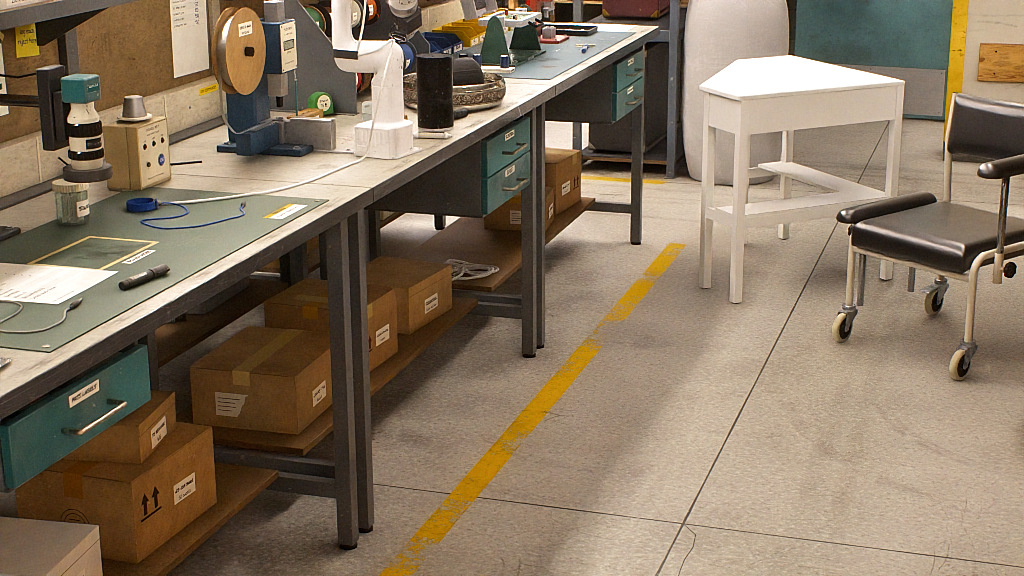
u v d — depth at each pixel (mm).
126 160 3680
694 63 7607
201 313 5136
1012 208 7227
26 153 3694
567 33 6169
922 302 5862
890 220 5291
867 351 5337
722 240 6723
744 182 5730
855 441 4579
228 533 4021
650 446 4553
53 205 3565
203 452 3663
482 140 5015
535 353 5314
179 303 2891
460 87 4594
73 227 3362
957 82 8086
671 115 7772
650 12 8003
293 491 3935
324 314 4534
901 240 5153
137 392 2854
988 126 5329
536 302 5341
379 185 3751
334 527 4051
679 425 4707
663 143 8284
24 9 3209
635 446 4554
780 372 5144
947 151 5518
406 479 4339
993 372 5131
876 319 5671
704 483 4299
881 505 4158
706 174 5907
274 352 4284
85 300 2858
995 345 5388
